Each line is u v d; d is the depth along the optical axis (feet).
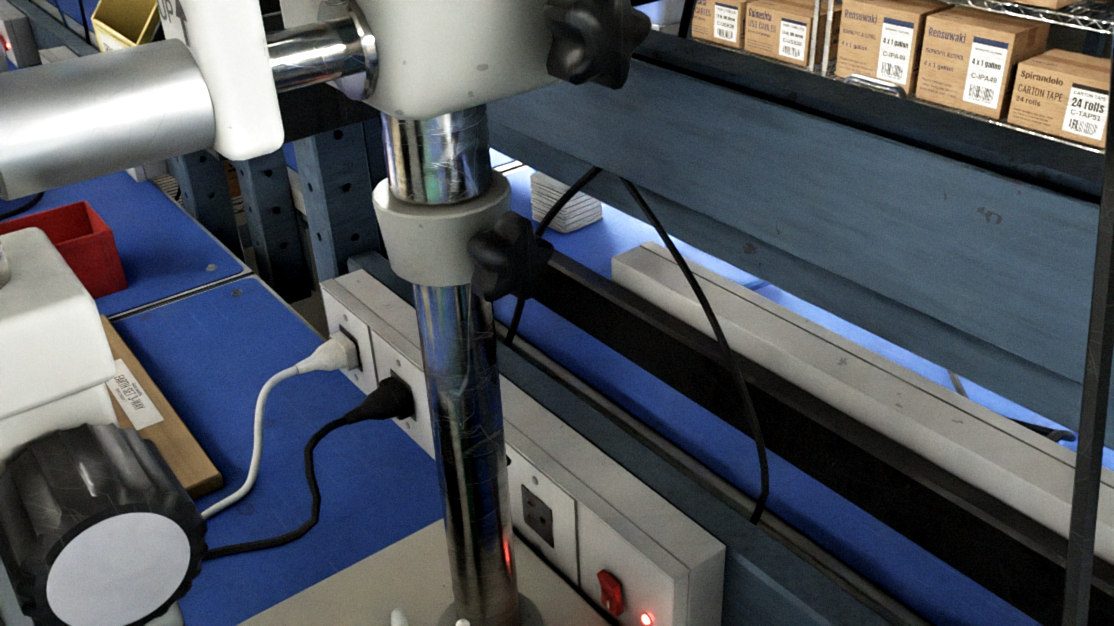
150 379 3.064
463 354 1.522
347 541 2.483
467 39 1.120
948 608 2.050
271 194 4.100
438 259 1.398
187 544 0.961
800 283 1.939
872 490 1.975
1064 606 0.842
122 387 3.030
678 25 4.890
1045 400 1.586
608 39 1.118
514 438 2.209
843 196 1.268
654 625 1.947
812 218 1.324
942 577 2.124
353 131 2.896
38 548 0.877
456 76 1.131
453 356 1.522
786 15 13.264
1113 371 1.053
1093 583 1.634
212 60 0.986
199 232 4.079
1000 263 1.118
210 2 0.960
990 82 11.250
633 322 2.451
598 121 1.631
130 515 0.911
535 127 1.788
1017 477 1.765
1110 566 1.653
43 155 0.932
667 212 2.196
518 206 3.852
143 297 3.621
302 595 2.136
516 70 1.179
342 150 2.898
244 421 2.937
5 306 0.946
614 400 2.728
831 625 1.741
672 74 1.448
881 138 1.193
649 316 2.407
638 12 1.138
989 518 1.768
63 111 0.934
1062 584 1.682
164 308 3.544
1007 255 1.107
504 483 1.701
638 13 1.136
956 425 1.894
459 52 1.121
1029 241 1.080
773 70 1.436
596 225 3.677
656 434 2.600
